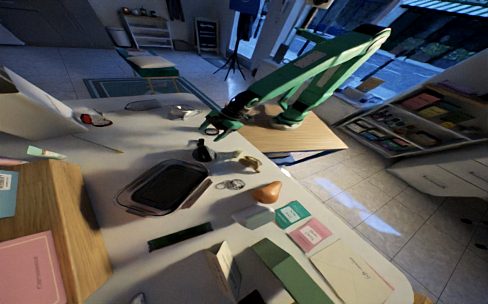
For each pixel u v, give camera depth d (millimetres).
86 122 487
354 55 343
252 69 2799
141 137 508
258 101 368
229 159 502
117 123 536
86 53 2301
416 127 1500
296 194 449
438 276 914
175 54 2885
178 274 286
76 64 2017
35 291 179
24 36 2024
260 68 2247
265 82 351
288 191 452
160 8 2486
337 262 340
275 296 286
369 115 1661
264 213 300
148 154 465
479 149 1130
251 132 760
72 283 209
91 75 1884
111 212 341
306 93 578
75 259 230
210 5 2680
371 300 303
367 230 1045
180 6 2458
